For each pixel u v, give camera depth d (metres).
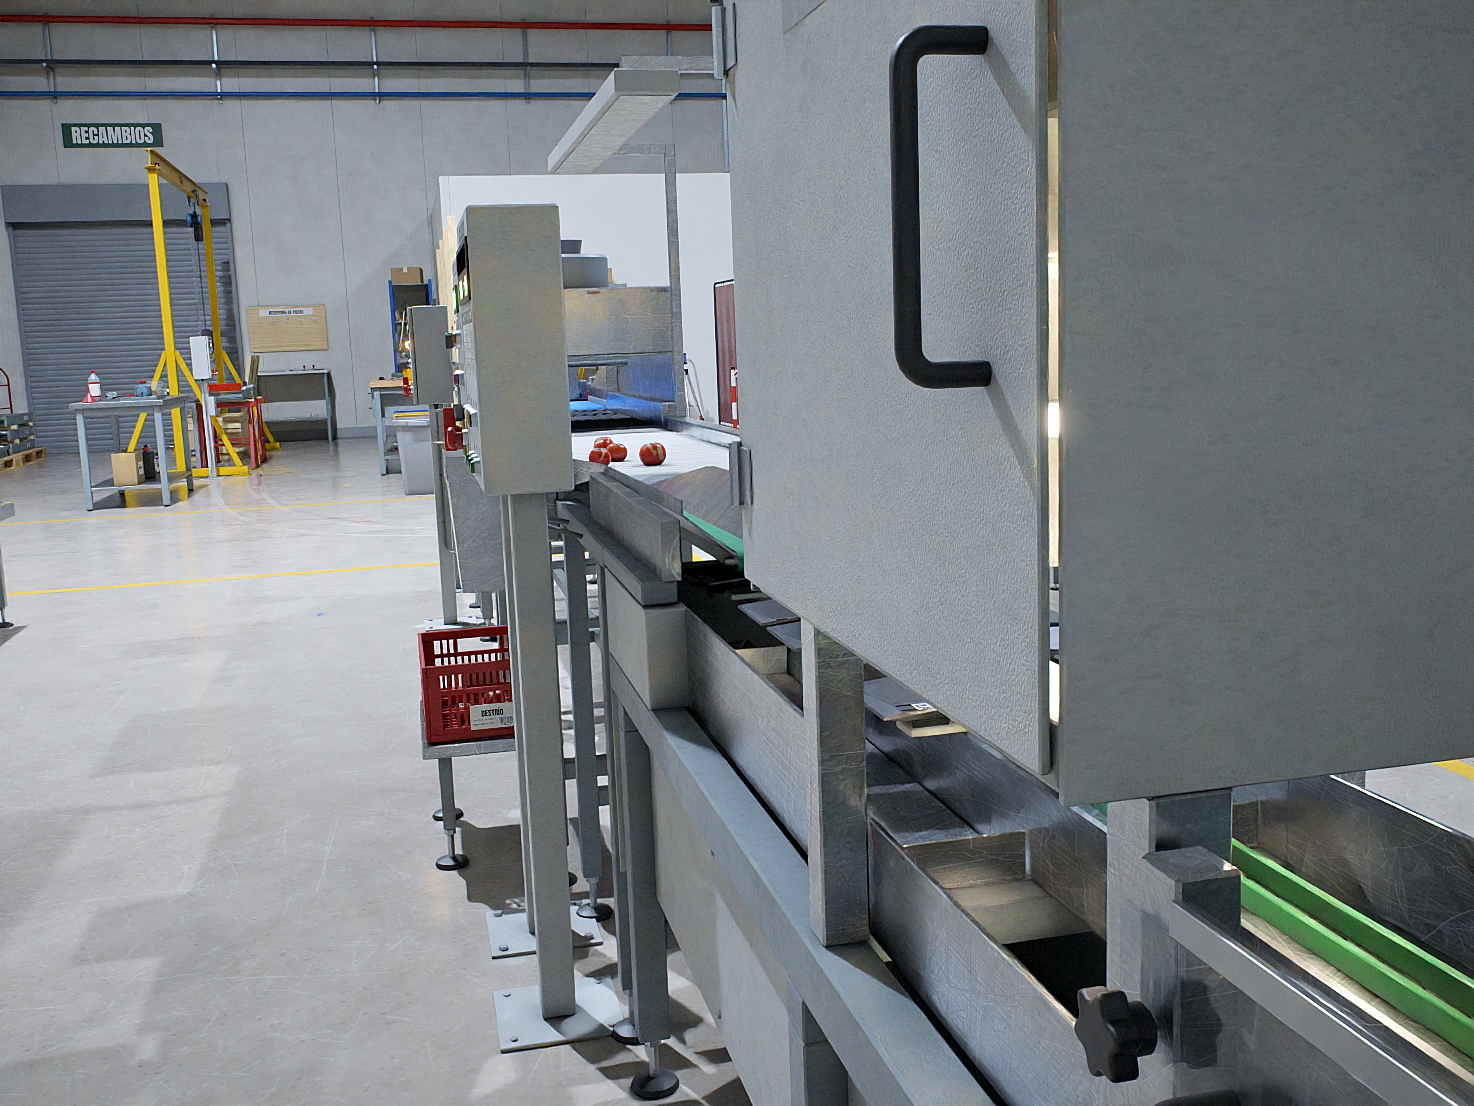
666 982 2.172
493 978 2.618
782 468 0.948
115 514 10.722
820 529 0.869
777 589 0.984
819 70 0.804
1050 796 1.177
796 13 0.839
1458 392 0.591
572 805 3.580
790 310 0.900
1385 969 0.796
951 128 0.622
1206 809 0.590
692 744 1.679
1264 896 0.905
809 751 1.108
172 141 17.913
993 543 0.609
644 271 15.372
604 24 18.793
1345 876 1.167
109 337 18.017
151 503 11.434
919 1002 1.773
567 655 5.298
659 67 2.899
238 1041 2.415
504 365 2.105
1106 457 0.557
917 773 1.497
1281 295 0.565
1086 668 0.568
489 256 2.078
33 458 16.574
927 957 1.000
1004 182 0.572
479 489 3.153
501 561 3.217
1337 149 0.562
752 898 1.306
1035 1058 0.826
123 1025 2.489
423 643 3.477
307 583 7.178
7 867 3.292
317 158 18.347
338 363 18.766
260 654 5.523
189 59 17.826
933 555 0.681
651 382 4.880
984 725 0.633
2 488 13.337
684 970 2.621
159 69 17.762
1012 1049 0.860
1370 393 0.581
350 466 14.341
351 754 4.107
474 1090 2.227
